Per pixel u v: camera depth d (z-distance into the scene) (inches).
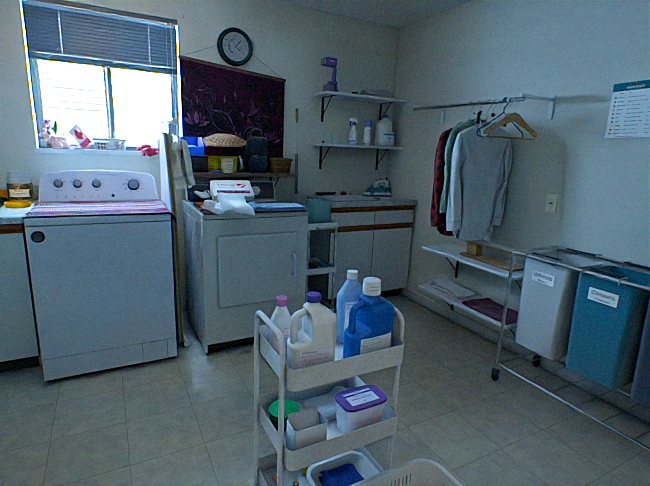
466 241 112.92
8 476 63.52
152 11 107.23
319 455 50.73
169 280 94.54
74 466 66.00
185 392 86.77
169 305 95.83
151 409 80.81
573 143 92.93
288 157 134.20
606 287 74.80
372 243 136.14
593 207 90.10
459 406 86.04
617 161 85.25
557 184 96.90
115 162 110.94
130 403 82.37
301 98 131.80
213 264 96.62
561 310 83.20
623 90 83.31
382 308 52.04
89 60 103.77
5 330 86.99
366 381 93.84
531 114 101.45
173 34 111.29
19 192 96.07
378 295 52.12
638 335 74.63
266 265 101.90
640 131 81.11
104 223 85.75
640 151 81.48
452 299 115.19
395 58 144.94
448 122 125.78
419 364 102.37
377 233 136.20
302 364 47.97
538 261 86.30
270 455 62.76
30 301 87.97
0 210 88.60
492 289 115.69
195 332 114.38
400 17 132.30
